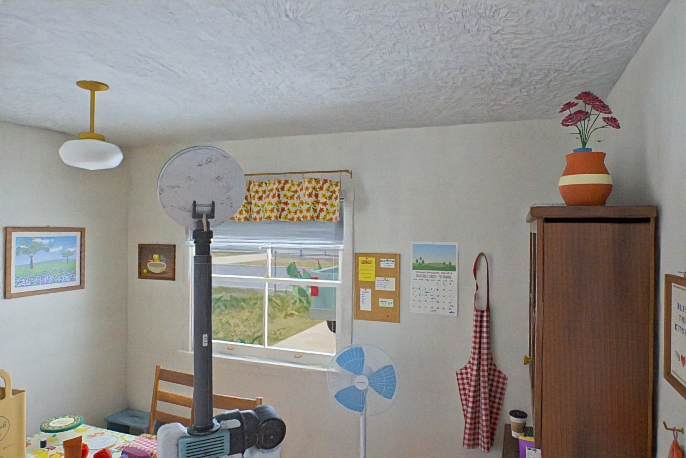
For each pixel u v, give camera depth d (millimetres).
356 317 2925
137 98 2234
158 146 3518
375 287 2886
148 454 2133
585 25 1379
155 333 3514
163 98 2227
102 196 3389
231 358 3202
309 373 3038
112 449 2256
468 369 2693
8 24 1411
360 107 2354
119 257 3540
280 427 1413
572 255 1373
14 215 2791
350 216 2944
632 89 1644
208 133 3057
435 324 2765
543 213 1379
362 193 2935
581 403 1360
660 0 1224
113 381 3492
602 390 1341
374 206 2906
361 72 1840
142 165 3572
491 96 2148
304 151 3081
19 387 2823
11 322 2778
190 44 1574
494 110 2386
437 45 1558
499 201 2642
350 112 2476
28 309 2876
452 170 2737
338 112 2468
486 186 2668
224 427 1335
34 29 1451
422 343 2792
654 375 1348
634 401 1312
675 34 1185
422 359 2791
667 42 1251
